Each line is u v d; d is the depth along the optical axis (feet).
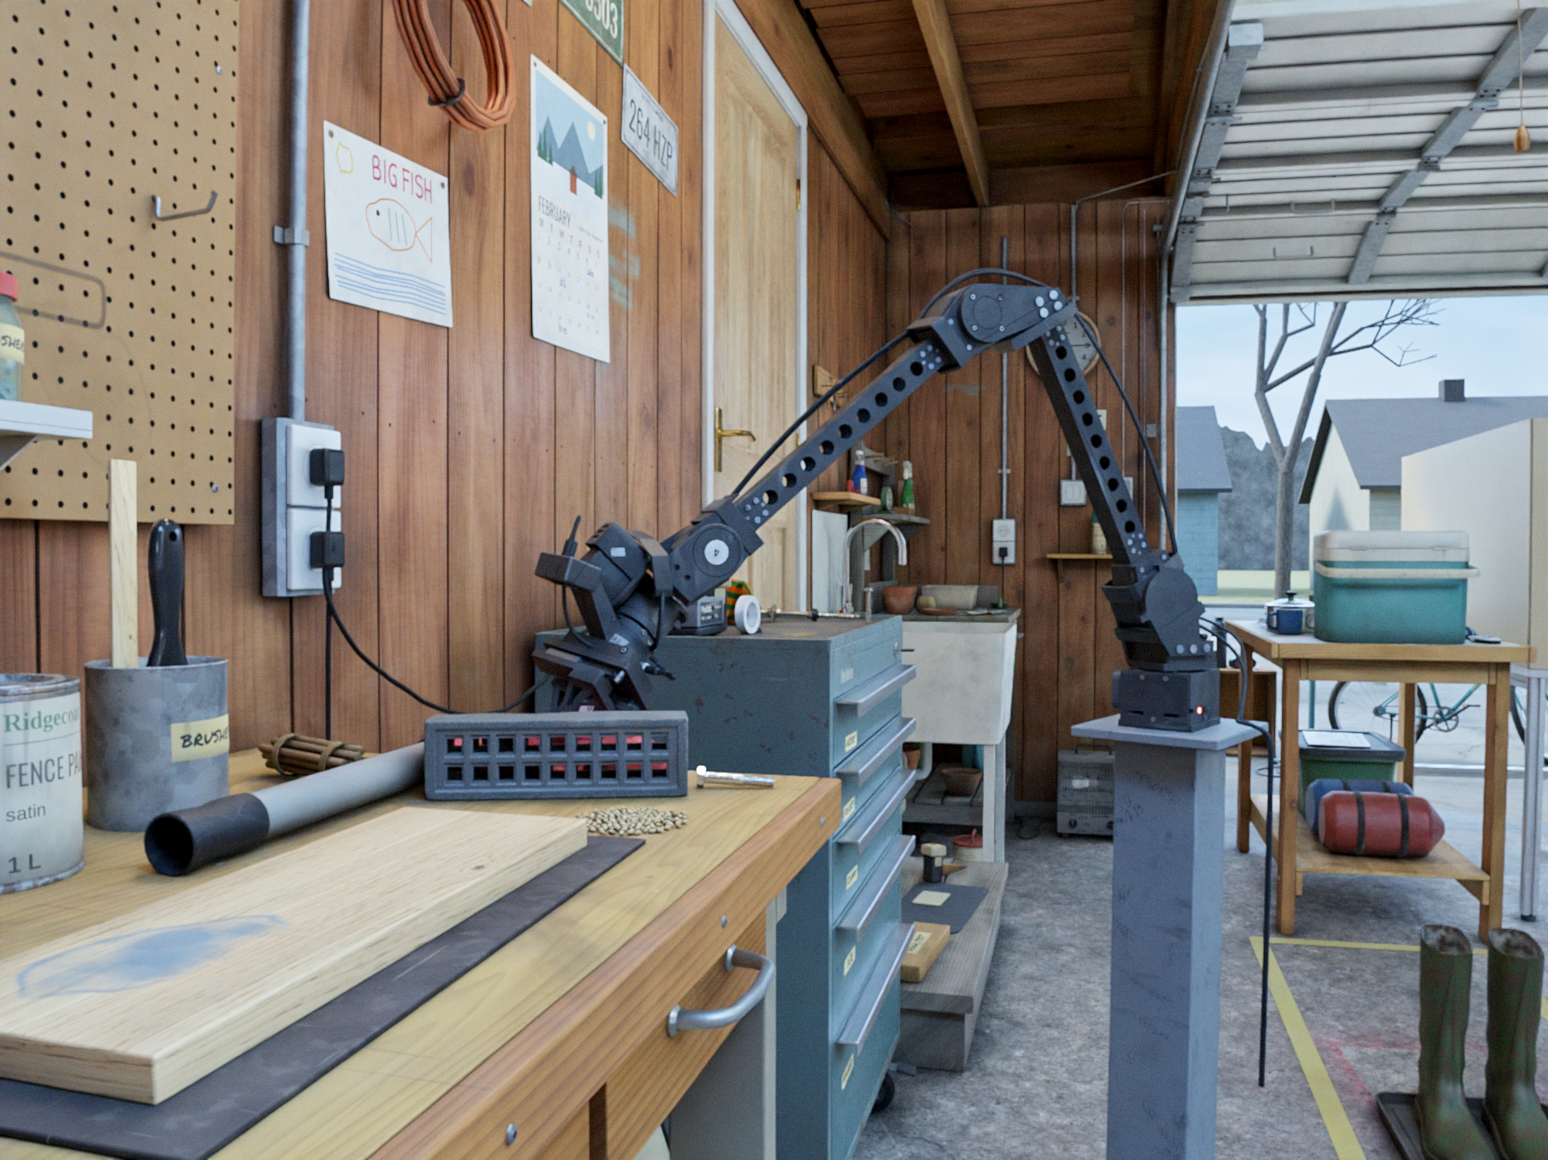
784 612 7.527
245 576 3.941
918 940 8.797
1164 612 4.403
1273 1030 8.778
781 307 10.939
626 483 7.251
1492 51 9.044
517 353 5.840
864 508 13.962
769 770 5.597
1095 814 14.845
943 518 16.328
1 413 2.567
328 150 4.333
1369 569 10.597
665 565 3.722
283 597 4.135
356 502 4.550
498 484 5.669
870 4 11.354
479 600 5.499
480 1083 1.463
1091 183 15.968
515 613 5.846
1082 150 15.941
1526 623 11.202
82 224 3.143
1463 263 14.074
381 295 4.681
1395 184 12.219
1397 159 11.308
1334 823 11.228
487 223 5.529
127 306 3.308
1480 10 8.429
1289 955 10.442
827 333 12.787
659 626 3.687
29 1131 1.277
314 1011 1.653
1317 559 11.284
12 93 2.908
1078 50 12.363
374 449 4.663
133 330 3.333
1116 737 4.435
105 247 3.224
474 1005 1.721
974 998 8.069
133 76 3.301
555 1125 1.605
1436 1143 6.677
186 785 2.803
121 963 1.647
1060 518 15.936
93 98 3.163
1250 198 13.007
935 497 16.349
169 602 2.841
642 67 7.429
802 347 11.508
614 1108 2.218
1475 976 9.805
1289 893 11.000
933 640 11.785
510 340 5.767
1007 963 10.331
